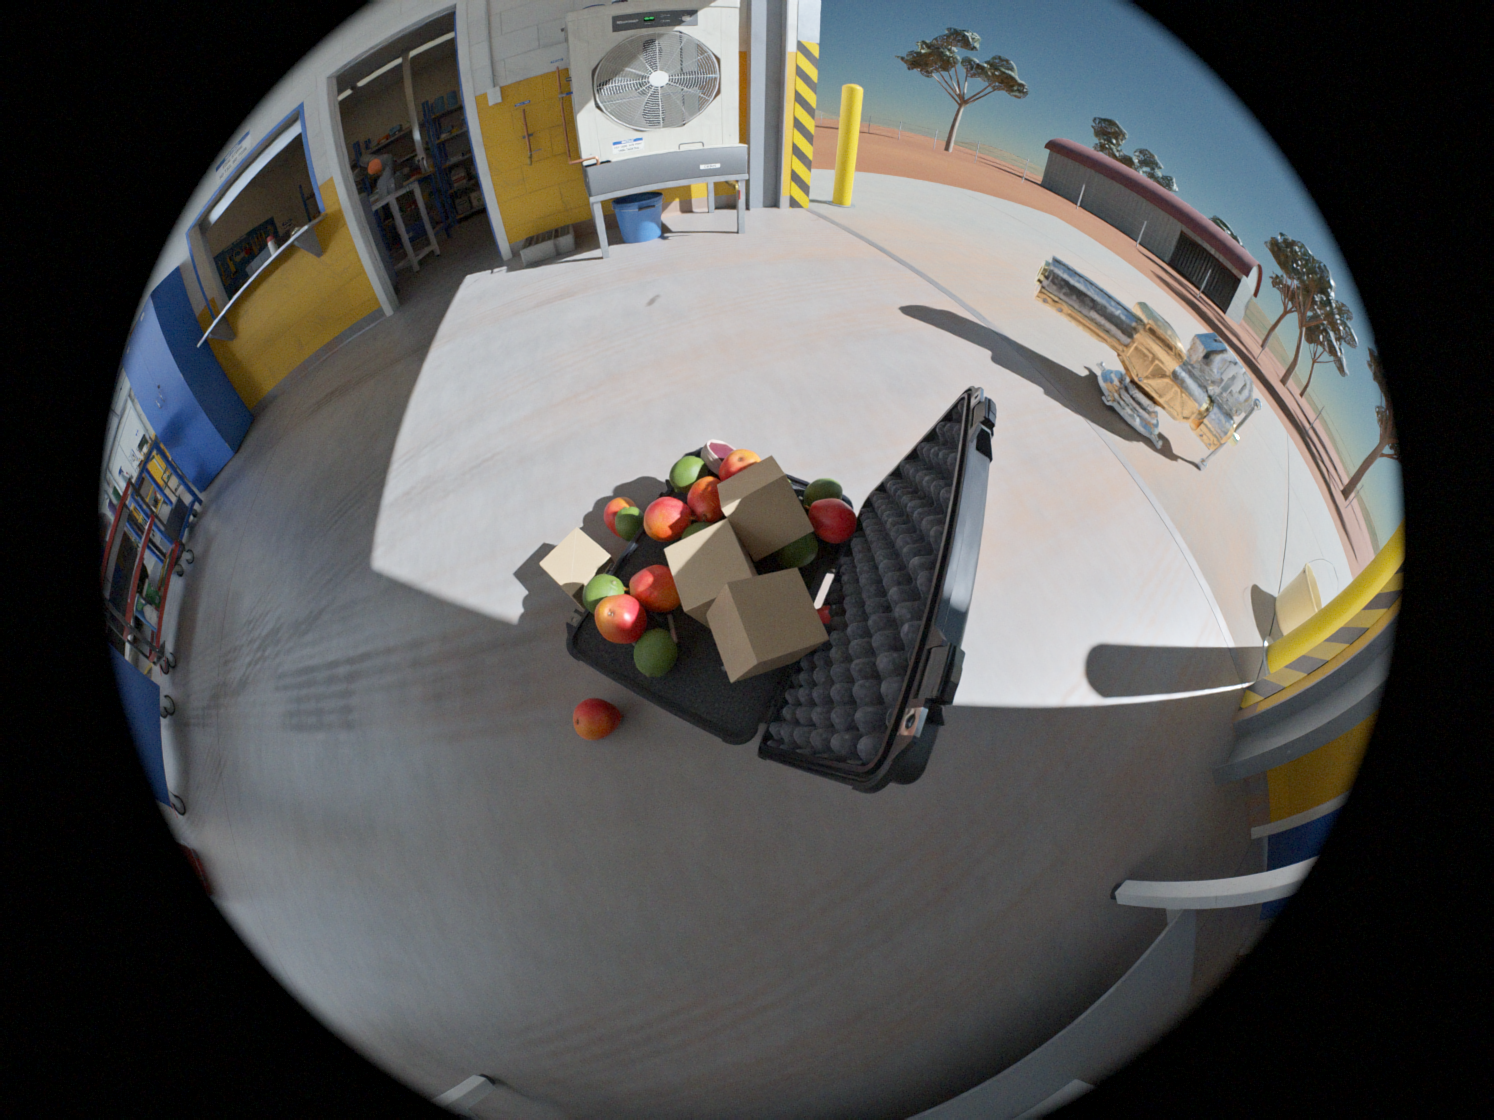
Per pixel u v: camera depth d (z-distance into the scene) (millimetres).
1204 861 288
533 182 1562
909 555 394
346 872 342
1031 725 614
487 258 1992
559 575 674
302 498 909
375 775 508
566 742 611
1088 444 1032
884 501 595
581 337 1260
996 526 855
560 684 667
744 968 400
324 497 906
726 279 1484
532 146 1359
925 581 328
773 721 512
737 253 1661
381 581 756
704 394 1071
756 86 1409
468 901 409
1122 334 953
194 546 747
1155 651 661
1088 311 1001
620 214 1649
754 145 1784
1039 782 551
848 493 897
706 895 481
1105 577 778
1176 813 420
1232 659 599
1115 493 926
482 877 446
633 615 534
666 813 557
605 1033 280
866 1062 238
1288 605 552
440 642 690
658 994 357
